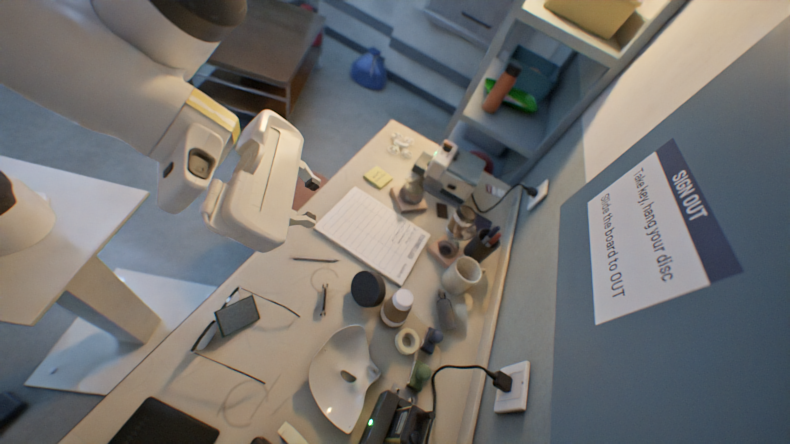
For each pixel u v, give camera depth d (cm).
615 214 37.0
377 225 84.1
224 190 31.2
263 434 50.3
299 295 66.6
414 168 103.8
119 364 105.4
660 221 29.8
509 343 63.1
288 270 69.3
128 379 49.3
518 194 110.7
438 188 101.1
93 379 101.0
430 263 83.4
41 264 56.4
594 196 44.0
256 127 36.0
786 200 20.6
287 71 177.1
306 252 73.6
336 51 307.4
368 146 107.1
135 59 25.0
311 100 240.9
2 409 89.0
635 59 83.1
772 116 24.9
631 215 34.2
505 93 115.9
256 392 53.5
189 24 25.1
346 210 84.0
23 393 94.9
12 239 54.9
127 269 125.5
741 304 19.7
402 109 276.9
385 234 83.0
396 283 75.1
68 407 96.1
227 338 57.2
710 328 20.6
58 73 21.8
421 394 61.8
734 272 21.1
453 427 59.9
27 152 142.9
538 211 88.0
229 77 200.7
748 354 18.0
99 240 62.0
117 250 128.8
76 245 60.1
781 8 44.1
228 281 63.7
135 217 139.9
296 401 54.5
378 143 110.0
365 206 87.1
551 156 104.4
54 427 92.6
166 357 52.6
